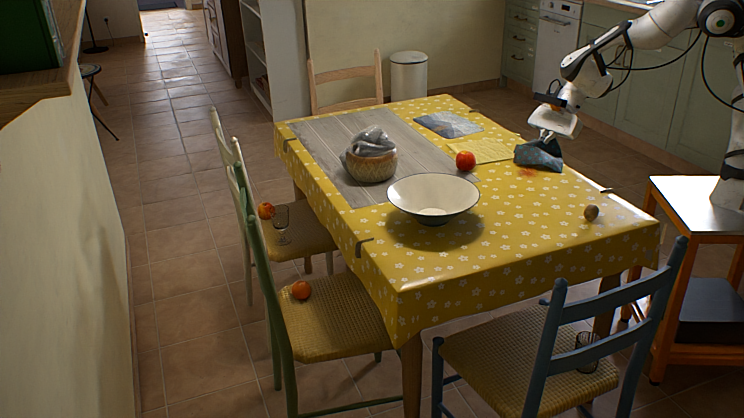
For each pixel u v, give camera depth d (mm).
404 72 4510
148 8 9190
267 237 2299
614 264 1708
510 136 2310
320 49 4493
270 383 2244
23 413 881
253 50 4896
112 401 1653
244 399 2180
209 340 2468
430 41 4792
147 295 2756
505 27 4937
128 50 6902
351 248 1758
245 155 4124
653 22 1790
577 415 2059
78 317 1440
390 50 4701
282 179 3771
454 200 1797
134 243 3162
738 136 1881
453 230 1718
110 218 2613
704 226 1865
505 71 5070
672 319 2013
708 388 2142
